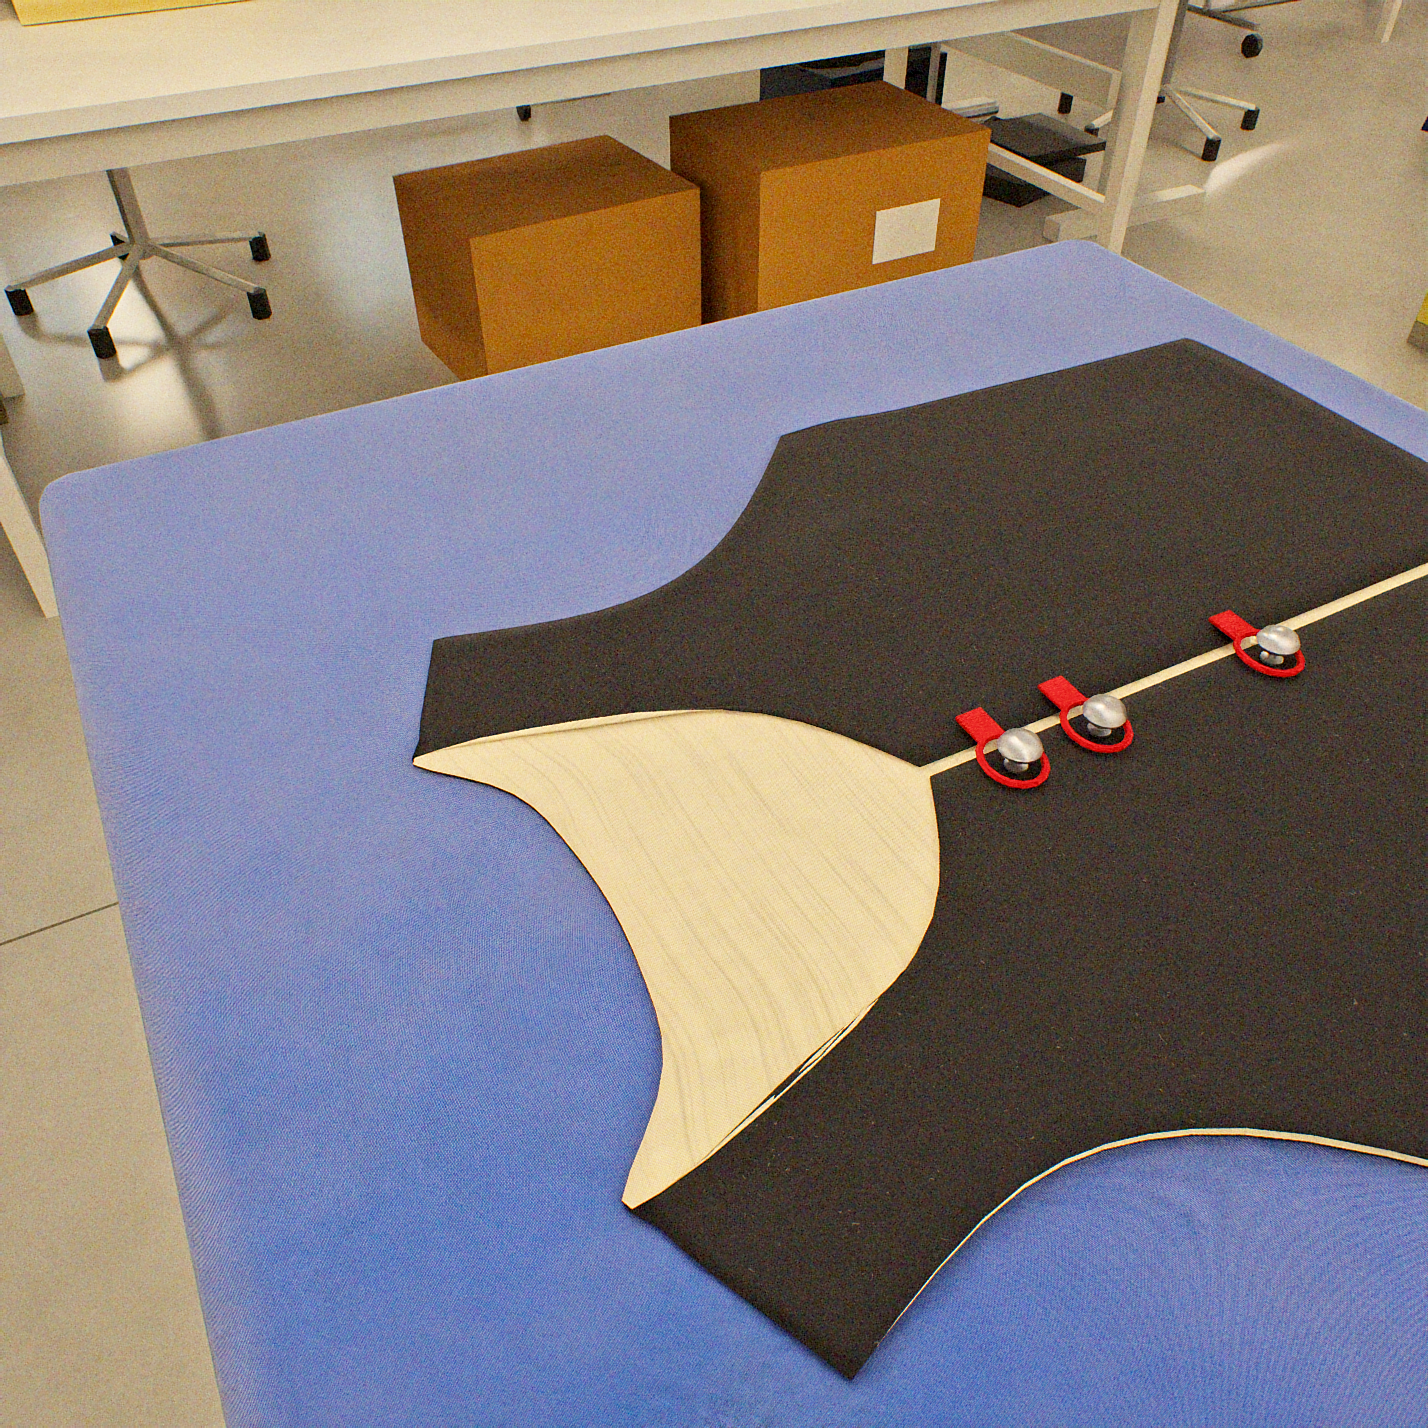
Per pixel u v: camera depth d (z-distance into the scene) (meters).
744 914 0.406
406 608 0.534
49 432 2.440
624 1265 0.322
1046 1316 0.312
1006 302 0.766
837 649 0.505
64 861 1.604
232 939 0.401
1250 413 0.651
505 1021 0.378
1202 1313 0.313
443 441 0.641
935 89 3.507
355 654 0.511
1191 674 0.493
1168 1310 0.313
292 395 2.552
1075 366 0.699
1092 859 0.421
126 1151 1.302
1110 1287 0.317
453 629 0.523
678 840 0.431
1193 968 0.386
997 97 4.081
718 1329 0.310
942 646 0.507
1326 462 0.613
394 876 0.421
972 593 0.534
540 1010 0.381
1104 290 0.779
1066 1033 0.369
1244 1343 0.307
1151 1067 0.360
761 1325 0.311
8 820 1.658
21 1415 1.112
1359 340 2.725
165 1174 1.282
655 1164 0.341
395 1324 0.311
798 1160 0.340
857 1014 0.375
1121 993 0.380
